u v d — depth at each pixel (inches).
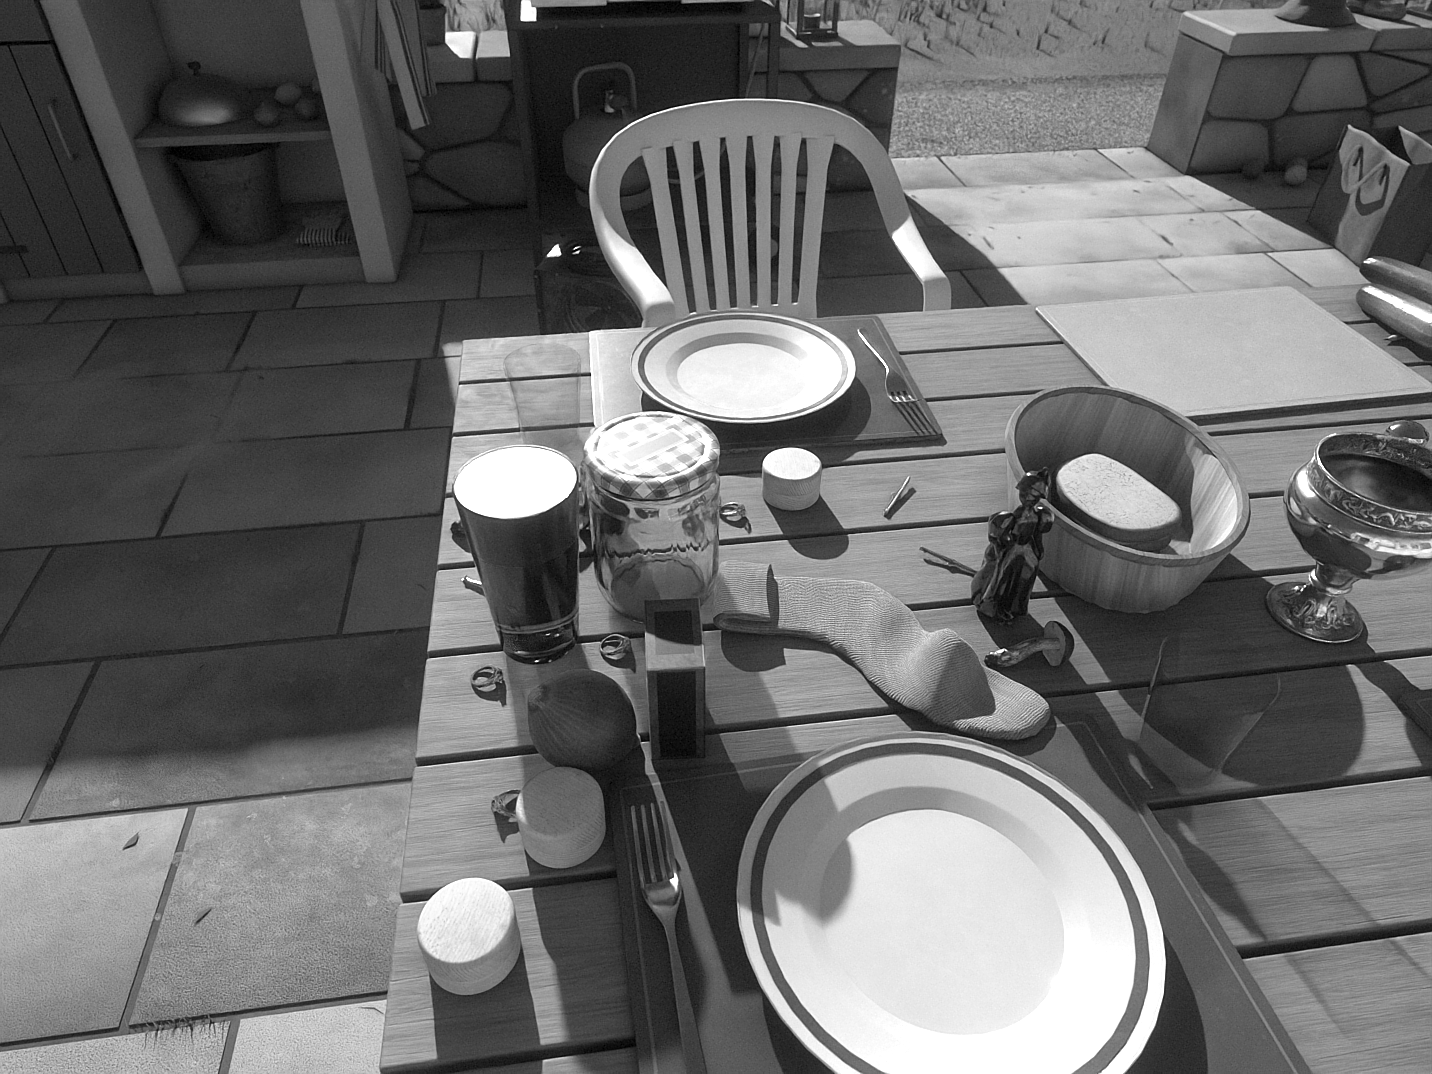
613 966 22.61
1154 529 32.32
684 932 23.01
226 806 59.99
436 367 101.57
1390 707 28.73
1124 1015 20.82
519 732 27.90
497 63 123.14
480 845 25.06
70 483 85.68
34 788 61.05
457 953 21.35
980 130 163.11
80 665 69.00
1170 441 35.58
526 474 27.11
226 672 68.53
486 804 26.02
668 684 25.15
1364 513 27.31
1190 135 145.14
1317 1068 20.94
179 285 113.80
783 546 34.33
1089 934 22.49
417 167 130.69
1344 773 26.90
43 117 100.13
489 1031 21.47
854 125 69.56
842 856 24.37
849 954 22.41
